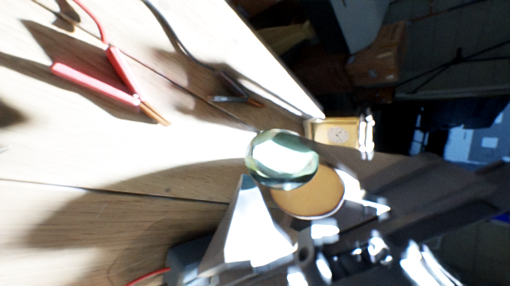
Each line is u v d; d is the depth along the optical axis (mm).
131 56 162
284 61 1672
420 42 2622
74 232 151
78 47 138
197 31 199
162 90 183
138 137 174
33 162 130
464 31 2312
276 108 315
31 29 121
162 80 182
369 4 918
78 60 139
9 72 118
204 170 232
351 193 731
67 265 151
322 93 1874
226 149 252
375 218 79
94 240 162
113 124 159
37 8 122
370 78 1465
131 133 170
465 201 57
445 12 2173
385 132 5638
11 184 125
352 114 3214
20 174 127
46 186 137
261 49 270
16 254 131
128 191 175
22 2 117
